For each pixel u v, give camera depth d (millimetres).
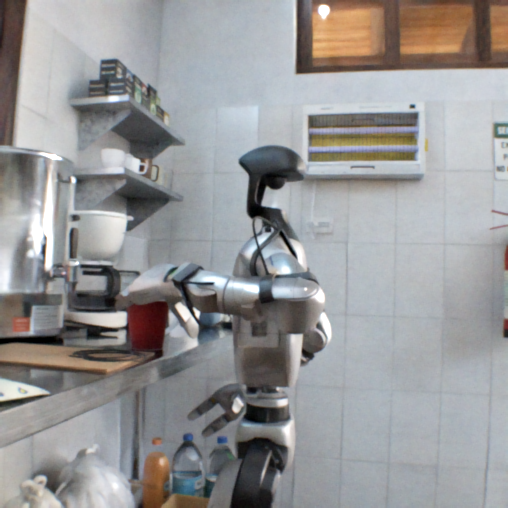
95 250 1446
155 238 2408
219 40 2397
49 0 1574
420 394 2127
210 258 2347
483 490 2049
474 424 2073
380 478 2141
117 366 796
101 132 1770
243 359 989
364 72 2247
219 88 2384
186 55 2428
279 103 2320
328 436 2196
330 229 2215
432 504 2090
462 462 2074
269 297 736
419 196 2168
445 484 2083
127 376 791
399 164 2175
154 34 2398
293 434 1039
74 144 1761
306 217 2239
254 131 2335
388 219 2191
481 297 2095
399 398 2143
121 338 1221
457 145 2145
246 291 754
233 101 2366
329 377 2209
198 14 2427
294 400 2235
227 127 2362
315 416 2213
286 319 749
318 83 2287
